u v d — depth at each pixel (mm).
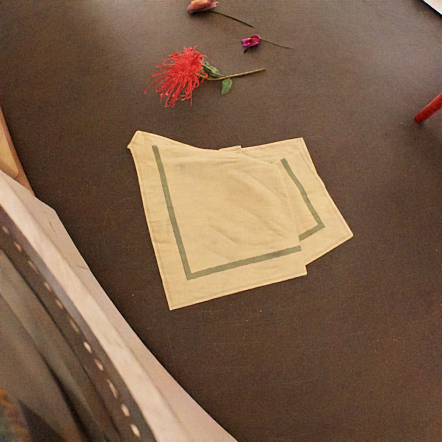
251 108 617
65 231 517
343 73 659
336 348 477
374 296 503
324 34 708
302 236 536
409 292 503
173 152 574
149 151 575
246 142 592
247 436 430
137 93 633
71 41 714
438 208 554
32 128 615
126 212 550
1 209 190
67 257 390
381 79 660
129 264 522
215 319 496
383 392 446
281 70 654
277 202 542
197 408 415
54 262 224
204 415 411
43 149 596
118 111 619
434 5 786
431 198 561
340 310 498
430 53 723
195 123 606
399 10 804
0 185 198
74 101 634
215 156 560
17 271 193
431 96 655
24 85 666
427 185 570
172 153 574
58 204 556
